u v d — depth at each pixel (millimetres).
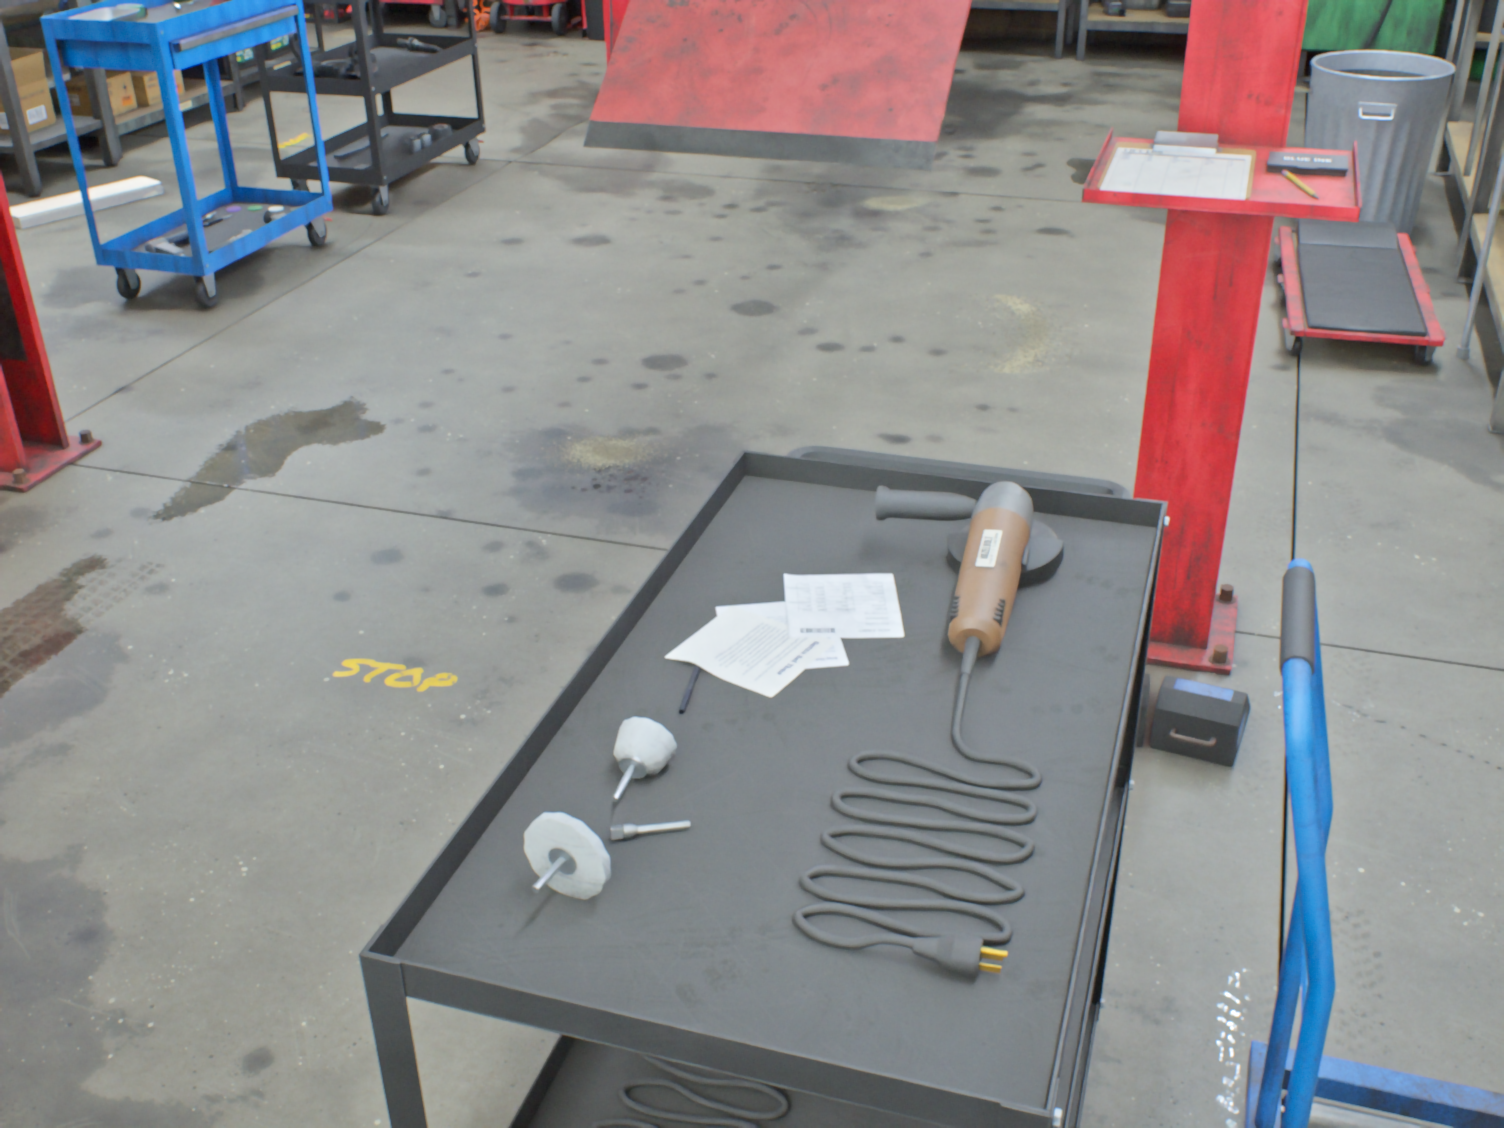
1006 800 1311
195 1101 2150
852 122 2045
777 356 4558
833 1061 1027
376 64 6128
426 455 3995
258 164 6589
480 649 3168
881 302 4951
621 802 1323
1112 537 1724
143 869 2583
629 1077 1532
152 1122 2119
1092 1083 2151
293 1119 2119
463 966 1154
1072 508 1766
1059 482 1830
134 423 4207
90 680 3091
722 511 1796
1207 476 2920
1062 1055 1049
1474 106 7135
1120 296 4963
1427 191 5941
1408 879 2509
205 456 4013
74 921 2475
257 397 4352
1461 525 3566
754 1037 1088
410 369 4517
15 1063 2216
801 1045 1081
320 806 2724
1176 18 7999
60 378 4501
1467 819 2639
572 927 1189
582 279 5199
